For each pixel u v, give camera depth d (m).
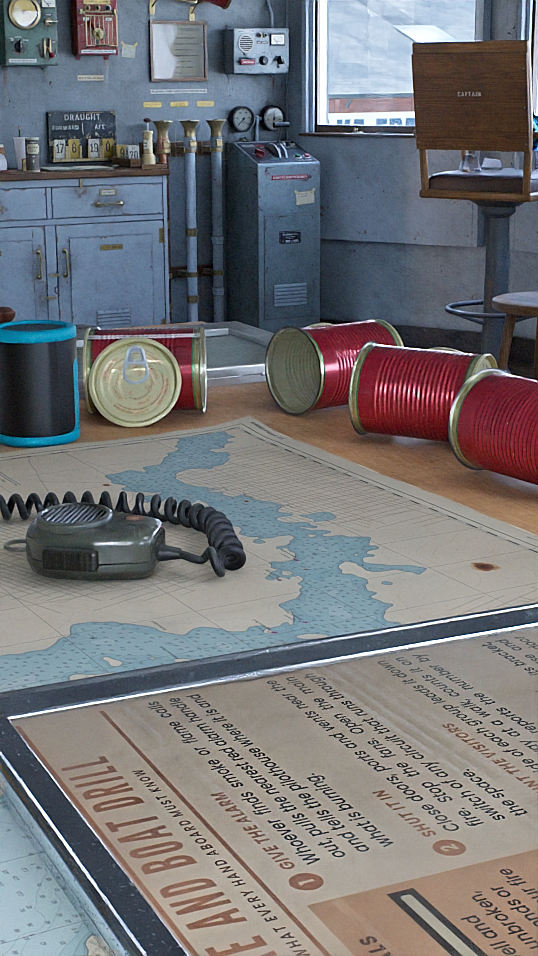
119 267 7.270
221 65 7.741
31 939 0.638
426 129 6.376
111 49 7.381
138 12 7.491
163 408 1.563
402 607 1.022
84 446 1.453
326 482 1.327
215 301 7.863
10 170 6.993
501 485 1.333
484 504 1.275
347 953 0.617
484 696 0.865
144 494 1.293
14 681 0.903
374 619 1.001
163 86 7.627
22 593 1.053
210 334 2.044
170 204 7.776
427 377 1.443
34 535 1.076
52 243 7.102
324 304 8.079
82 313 7.236
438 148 6.377
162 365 1.572
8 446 1.483
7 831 0.727
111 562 1.065
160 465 1.386
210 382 1.755
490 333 6.642
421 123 6.380
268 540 1.167
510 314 4.349
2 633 0.979
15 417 1.468
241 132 7.867
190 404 1.594
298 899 0.657
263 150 7.714
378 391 1.460
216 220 7.761
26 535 1.087
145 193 7.254
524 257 7.409
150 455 1.421
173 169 7.743
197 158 7.789
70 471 1.366
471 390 1.341
